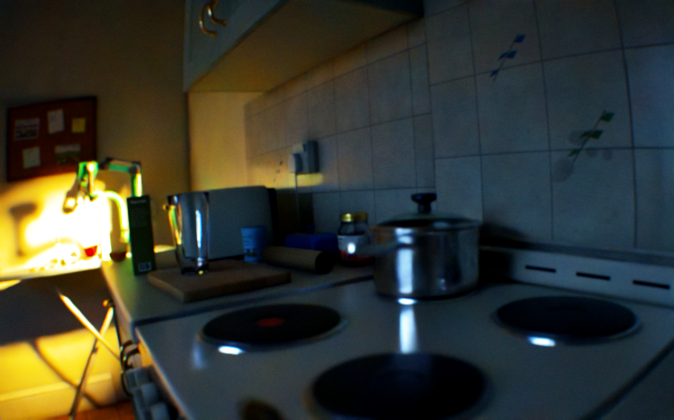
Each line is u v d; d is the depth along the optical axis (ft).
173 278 2.719
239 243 3.705
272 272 2.717
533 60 2.241
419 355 1.435
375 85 3.362
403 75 3.096
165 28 7.267
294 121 4.461
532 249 2.532
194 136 7.615
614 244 2.076
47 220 6.530
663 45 1.624
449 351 1.526
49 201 6.509
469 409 1.076
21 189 6.136
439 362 1.366
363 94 3.499
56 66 6.128
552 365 1.327
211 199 3.535
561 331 1.548
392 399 1.140
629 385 1.078
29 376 6.499
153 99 7.421
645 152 1.847
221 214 3.591
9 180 5.926
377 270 2.304
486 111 2.583
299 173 4.278
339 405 1.121
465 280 2.194
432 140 2.989
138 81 7.176
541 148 2.331
